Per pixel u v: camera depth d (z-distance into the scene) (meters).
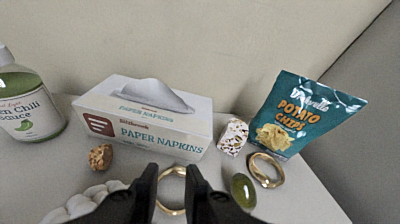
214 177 0.233
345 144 0.277
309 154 0.342
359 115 0.262
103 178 0.197
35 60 0.288
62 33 0.256
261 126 0.275
